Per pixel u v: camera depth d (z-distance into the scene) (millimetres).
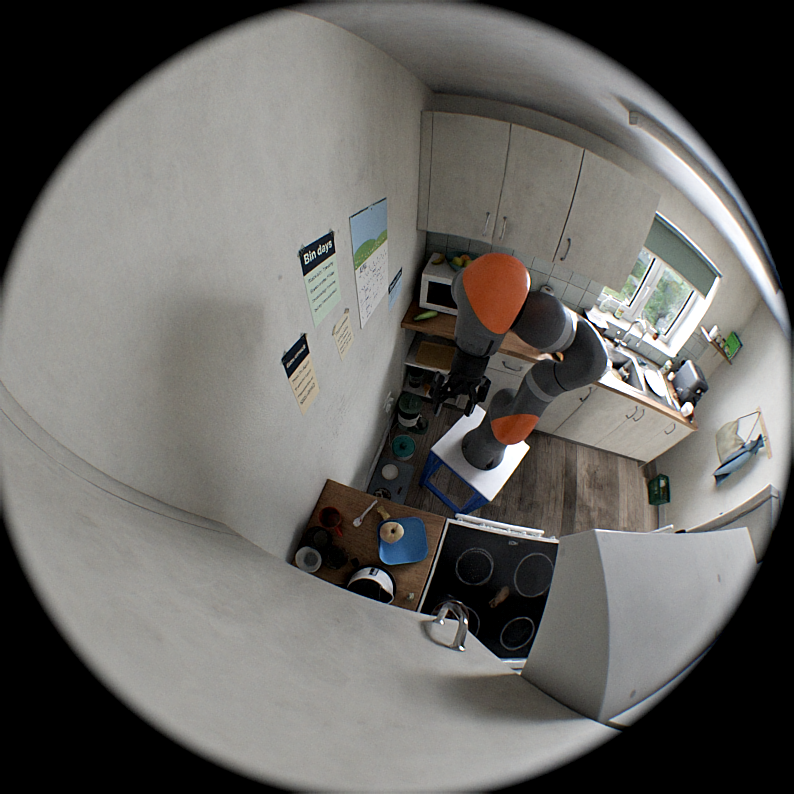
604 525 1501
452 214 1088
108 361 155
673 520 1154
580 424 1652
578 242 910
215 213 227
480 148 731
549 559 750
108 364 156
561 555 170
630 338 1329
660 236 716
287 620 149
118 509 124
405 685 92
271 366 484
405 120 573
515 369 1454
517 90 357
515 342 1421
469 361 484
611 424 1500
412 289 1567
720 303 573
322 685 72
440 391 554
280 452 597
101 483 130
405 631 217
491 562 775
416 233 1258
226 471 409
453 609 247
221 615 101
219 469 389
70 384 105
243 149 198
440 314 1557
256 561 285
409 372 2029
